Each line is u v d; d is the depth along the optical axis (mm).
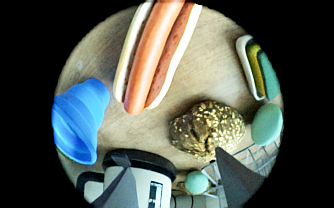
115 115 145
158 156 200
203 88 122
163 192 170
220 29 77
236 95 126
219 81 115
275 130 93
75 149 91
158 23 53
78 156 87
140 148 192
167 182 193
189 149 148
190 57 100
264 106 115
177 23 63
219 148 54
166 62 80
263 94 96
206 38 86
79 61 90
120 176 53
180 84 119
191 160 222
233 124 119
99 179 169
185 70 109
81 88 78
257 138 124
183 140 140
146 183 162
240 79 111
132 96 83
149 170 181
